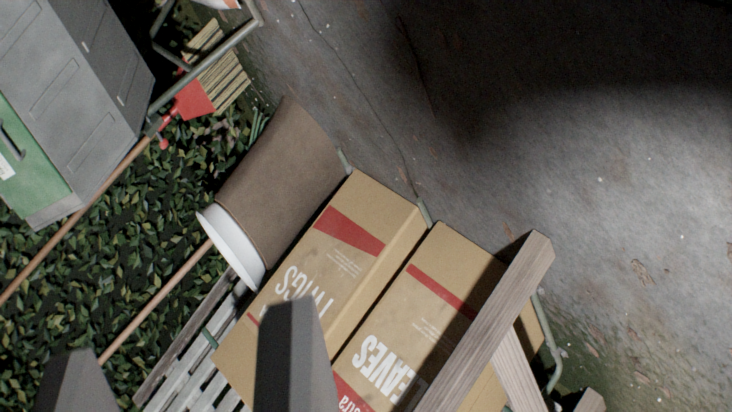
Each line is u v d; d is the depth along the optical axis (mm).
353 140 2797
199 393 3510
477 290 2378
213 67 3226
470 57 1794
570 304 2200
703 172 1372
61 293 3391
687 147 1367
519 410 2182
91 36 2457
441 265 2494
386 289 2677
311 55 2596
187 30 3451
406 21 1928
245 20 2909
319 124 2990
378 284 2648
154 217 3665
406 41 1973
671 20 1206
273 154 2983
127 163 3188
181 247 3795
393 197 2767
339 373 2445
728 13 1097
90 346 3524
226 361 2713
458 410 2306
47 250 3138
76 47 2389
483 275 2398
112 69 2541
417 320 2419
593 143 1609
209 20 3287
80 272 3492
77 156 2470
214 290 3806
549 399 2654
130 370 3776
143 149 3213
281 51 2808
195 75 2734
